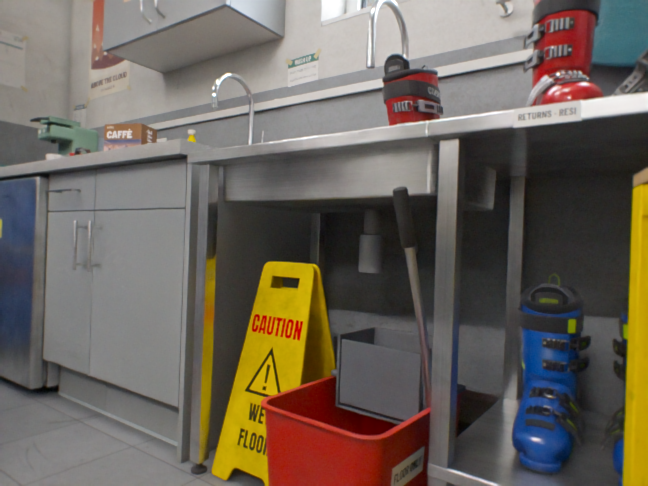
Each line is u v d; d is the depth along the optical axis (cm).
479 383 141.7
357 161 103.6
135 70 249.9
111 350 153.4
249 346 130.2
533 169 117.4
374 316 163.0
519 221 127.9
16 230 187.3
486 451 94.2
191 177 132.2
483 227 142.1
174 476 124.7
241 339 149.7
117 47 206.0
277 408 92.9
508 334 128.9
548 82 90.2
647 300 54.8
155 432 149.5
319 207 134.1
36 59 276.3
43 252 180.4
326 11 181.8
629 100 68.9
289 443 90.9
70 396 180.5
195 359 127.2
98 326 158.2
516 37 137.7
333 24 175.9
